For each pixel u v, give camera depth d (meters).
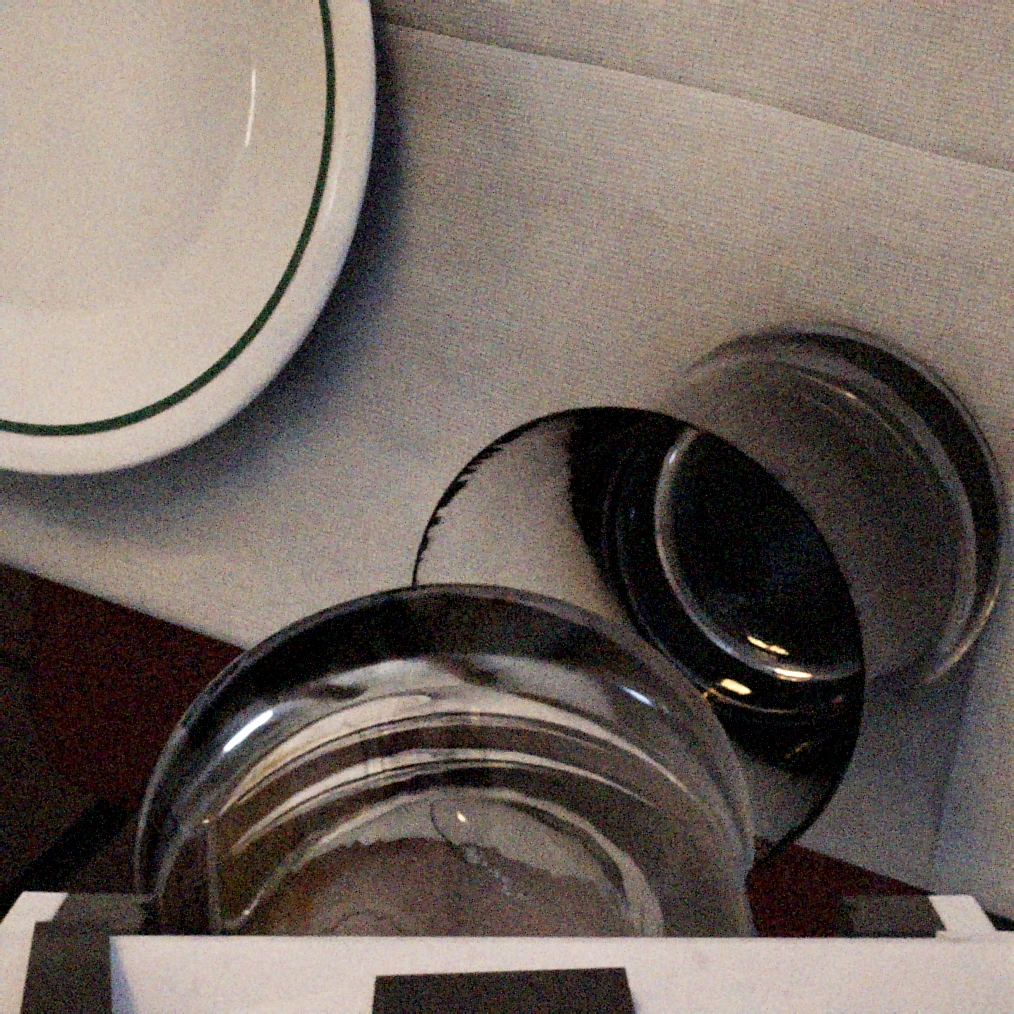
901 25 0.547
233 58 0.613
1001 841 0.581
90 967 0.215
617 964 0.232
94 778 1.074
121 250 0.640
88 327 0.648
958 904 0.285
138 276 0.640
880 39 0.550
